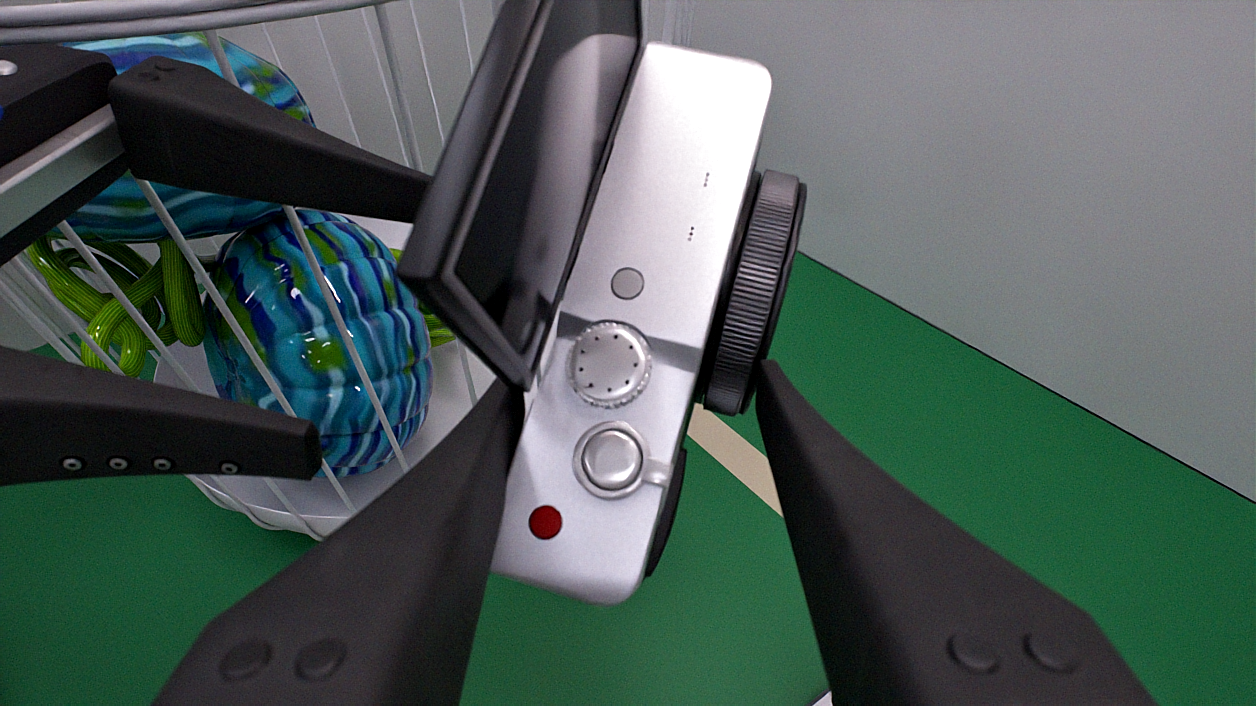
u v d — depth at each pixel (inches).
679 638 14.67
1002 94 16.78
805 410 4.58
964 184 18.64
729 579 15.62
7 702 14.19
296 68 23.10
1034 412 18.90
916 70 18.21
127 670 14.59
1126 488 17.01
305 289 13.95
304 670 2.59
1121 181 15.63
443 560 3.32
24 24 6.72
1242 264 14.57
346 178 7.00
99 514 17.53
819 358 20.75
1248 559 15.53
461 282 3.17
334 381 14.12
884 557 3.13
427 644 3.01
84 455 4.39
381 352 14.42
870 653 2.88
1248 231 14.22
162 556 16.58
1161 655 14.06
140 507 17.65
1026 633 2.70
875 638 2.85
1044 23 15.37
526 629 14.93
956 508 16.77
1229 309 15.14
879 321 21.88
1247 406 15.75
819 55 20.33
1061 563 15.62
